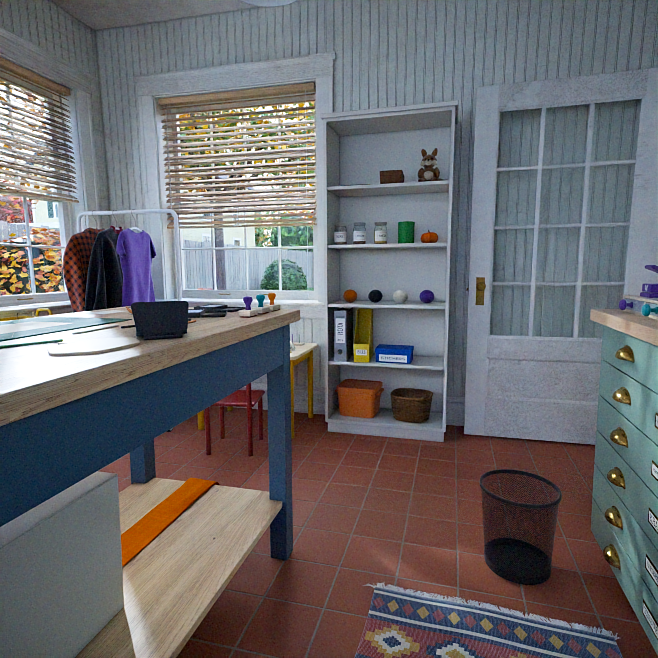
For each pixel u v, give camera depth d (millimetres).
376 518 1931
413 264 2954
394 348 2801
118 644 1037
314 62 2981
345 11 2909
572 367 2672
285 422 1599
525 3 2655
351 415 2945
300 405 3309
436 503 2051
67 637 985
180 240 3548
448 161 2824
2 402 562
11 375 655
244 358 1273
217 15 3124
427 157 2674
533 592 1507
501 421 2792
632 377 1318
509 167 2614
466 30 2747
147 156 3374
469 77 2773
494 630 1345
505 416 2783
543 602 1464
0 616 839
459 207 2876
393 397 2850
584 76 2474
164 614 1120
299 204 3167
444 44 2787
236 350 1224
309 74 2999
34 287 3079
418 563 1644
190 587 1209
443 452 2604
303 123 3091
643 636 1344
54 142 3109
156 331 966
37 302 3092
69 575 981
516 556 1680
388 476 2310
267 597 1484
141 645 1033
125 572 1272
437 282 2929
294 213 3223
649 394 1205
